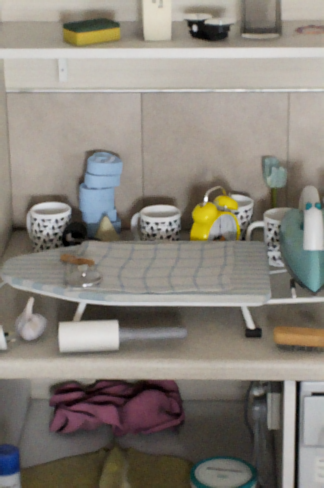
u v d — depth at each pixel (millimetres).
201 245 2577
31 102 2818
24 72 2807
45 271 2467
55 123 2831
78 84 2811
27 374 2321
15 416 2834
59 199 2889
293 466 2385
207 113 2810
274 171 2730
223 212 2649
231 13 2747
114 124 2826
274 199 2788
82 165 2860
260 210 2878
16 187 2883
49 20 2768
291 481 2395
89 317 2477
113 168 2757
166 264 2489
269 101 2796
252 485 2472
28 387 3017
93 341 2313
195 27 2597
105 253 2545
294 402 2342
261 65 2781
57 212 2789
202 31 2606
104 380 3042
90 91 2802
